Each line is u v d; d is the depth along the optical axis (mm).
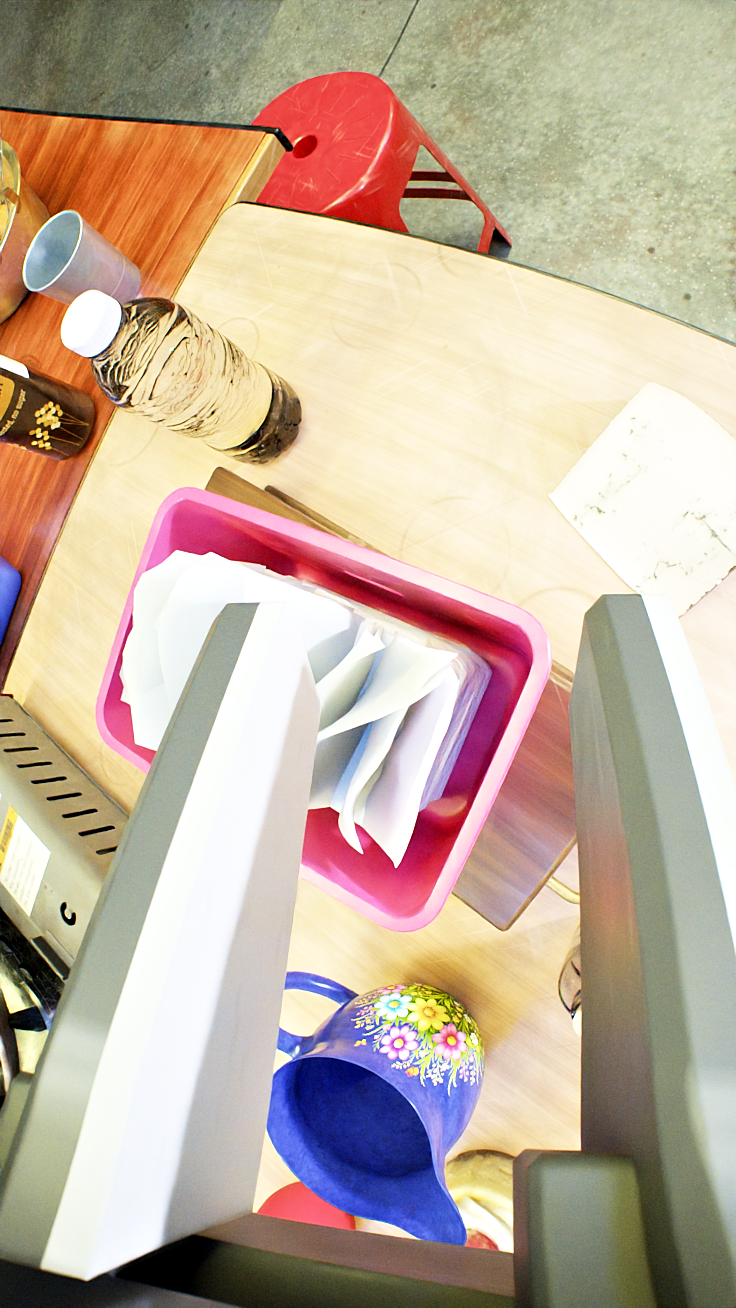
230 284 459
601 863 54
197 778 53
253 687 60
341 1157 293
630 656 56
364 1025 298
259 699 61
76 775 471
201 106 1513
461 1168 338
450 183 1179
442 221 1186
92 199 578
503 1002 352
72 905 384
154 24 1623
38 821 403
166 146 534
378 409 400
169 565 252
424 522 385
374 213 797
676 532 307
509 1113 344
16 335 617
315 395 421
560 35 1077
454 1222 236
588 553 342
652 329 326
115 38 1704
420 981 375
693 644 316
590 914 57
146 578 254
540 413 355
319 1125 310
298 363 428
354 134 763
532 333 357
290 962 416
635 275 1018
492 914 294
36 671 538
